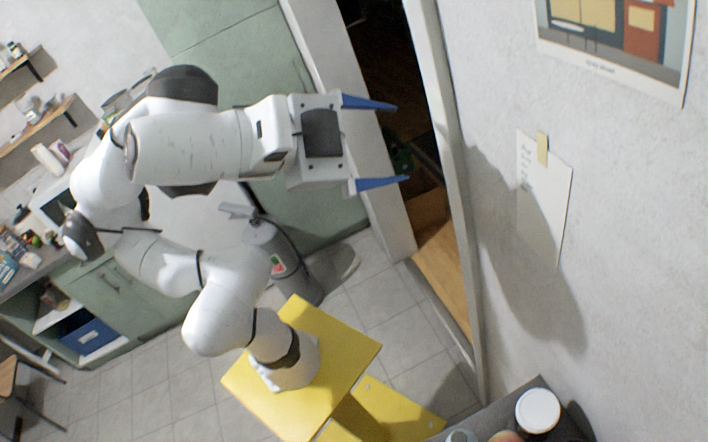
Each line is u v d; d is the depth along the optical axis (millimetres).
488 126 484
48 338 2113
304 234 2269
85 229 683
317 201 2159
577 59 275
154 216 1800
